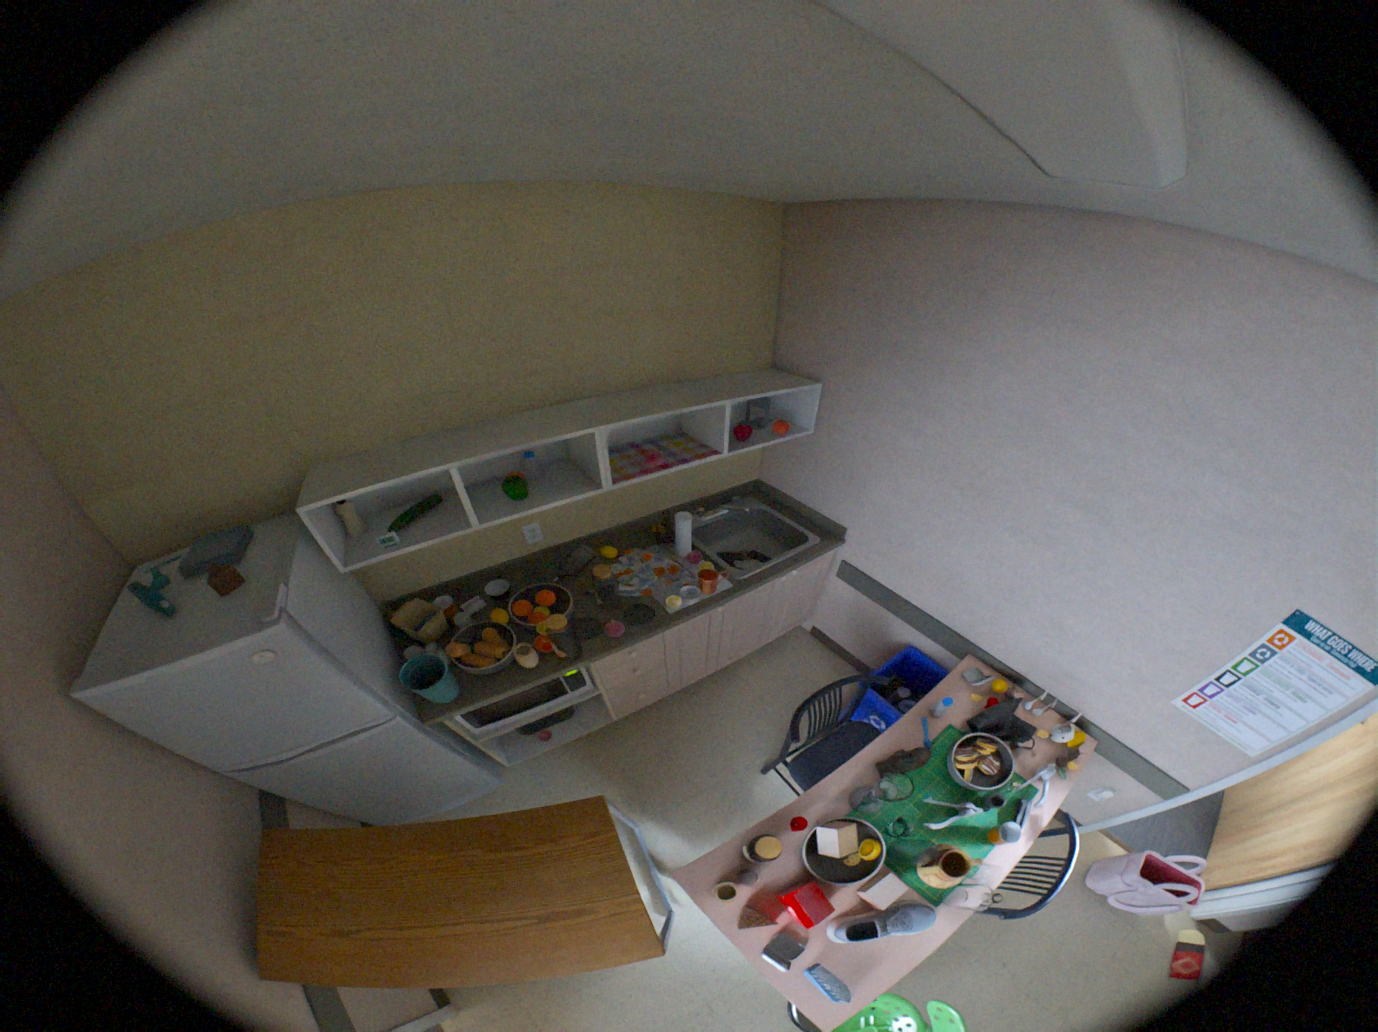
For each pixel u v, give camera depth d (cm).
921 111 39.8
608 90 40.2
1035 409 105.3
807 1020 63.5
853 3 13.6
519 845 75.2
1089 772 111.7
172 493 80.1
